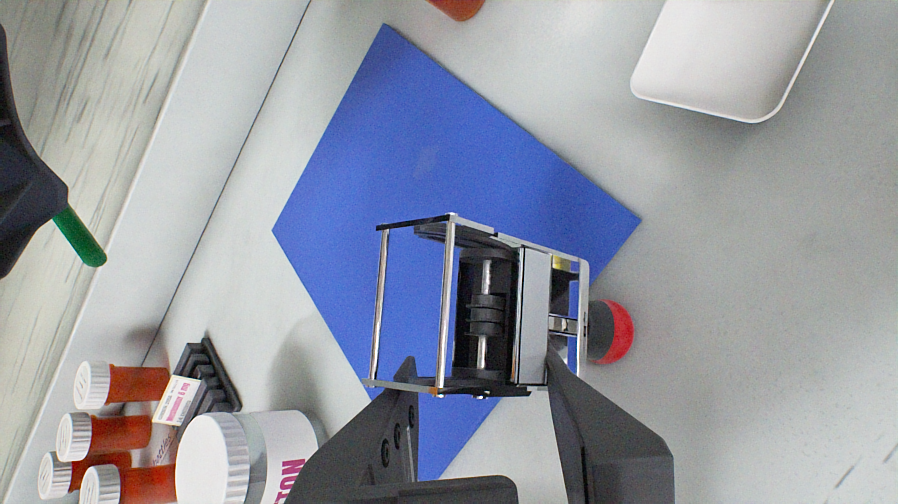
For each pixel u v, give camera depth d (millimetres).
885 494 200
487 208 335
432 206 366
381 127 414
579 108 309
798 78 239
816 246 225
